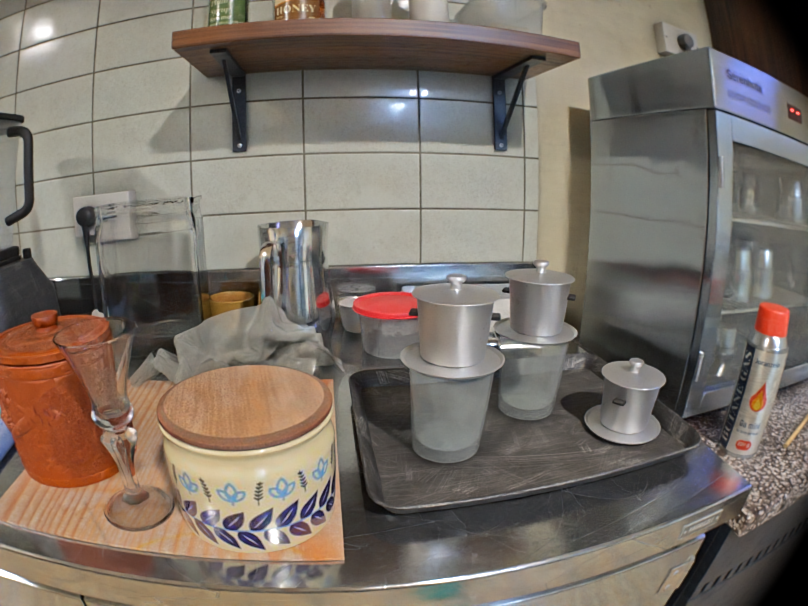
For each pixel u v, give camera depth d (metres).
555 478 0.365
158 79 0.729
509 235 0.832
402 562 0.290
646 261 0.593
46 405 0.325
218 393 0.334
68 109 0.728
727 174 0.416
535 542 0.293
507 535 0.306
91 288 0.814
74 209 0.746
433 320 0.377
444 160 0.793
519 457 0.405
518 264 0.841
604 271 0.719
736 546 0.341
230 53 0.594
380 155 0.786
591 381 0.549
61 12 0.670
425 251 0.833
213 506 0.283
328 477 0.321
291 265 0.655
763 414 0.380
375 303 0.693
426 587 0.268
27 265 0.638
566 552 0.276
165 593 0.263
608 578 0.328
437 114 0.771
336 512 0.345
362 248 0.826
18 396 0.319
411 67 0.724
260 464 0.280
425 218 0.818
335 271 0.829
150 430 0.463
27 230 0.781
